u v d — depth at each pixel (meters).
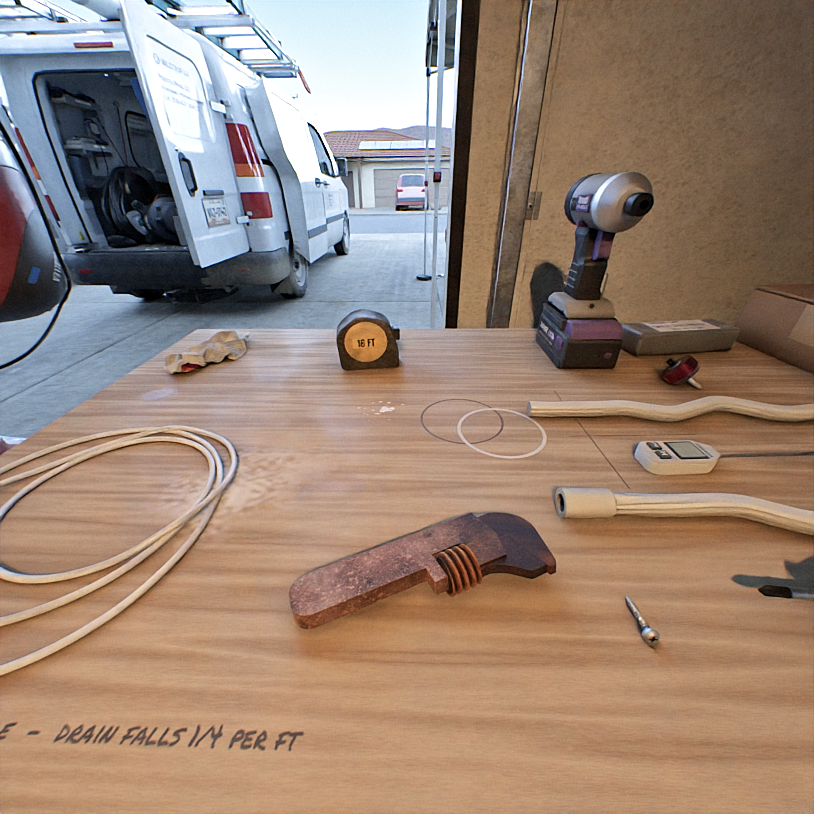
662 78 0.610
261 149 2.814
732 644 0.184
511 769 0.145
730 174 0.678
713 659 0.178
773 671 0.173
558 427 0.352
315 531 0.248
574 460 0.309
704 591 0.208
